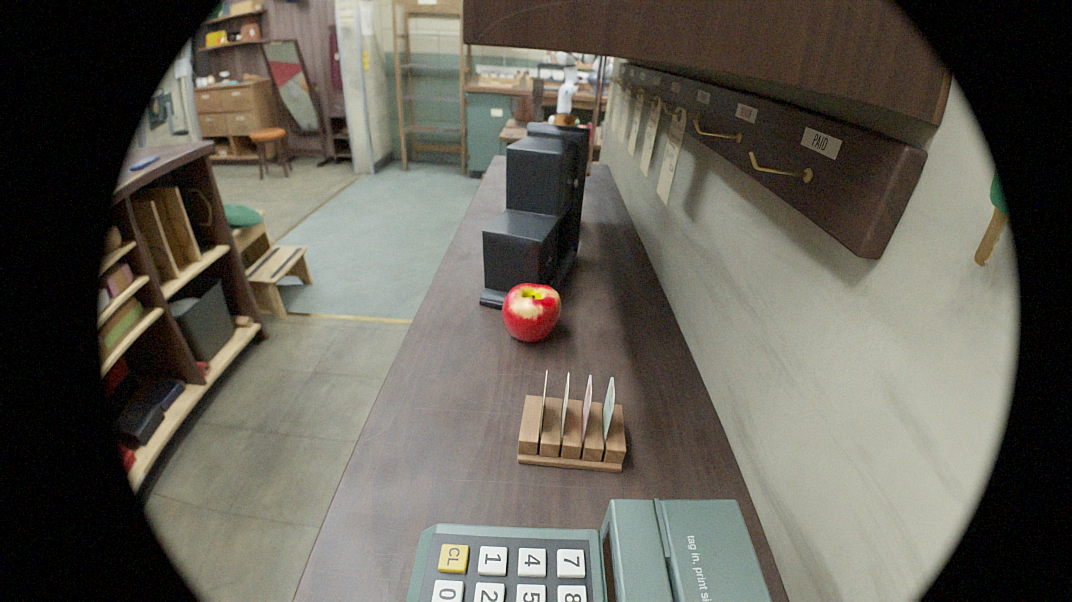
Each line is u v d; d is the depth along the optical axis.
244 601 0.911
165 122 1.446
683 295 0.608
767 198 0.390
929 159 0.205
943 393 0.192
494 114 3.674
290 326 1.890
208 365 1.442
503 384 0.477
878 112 0.245
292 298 2.082
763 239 0.395
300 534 1.104
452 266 0.701
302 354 1.740
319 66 3.836
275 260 1.954
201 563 0.960
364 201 3.310
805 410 0.314
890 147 0.215
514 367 0.503
